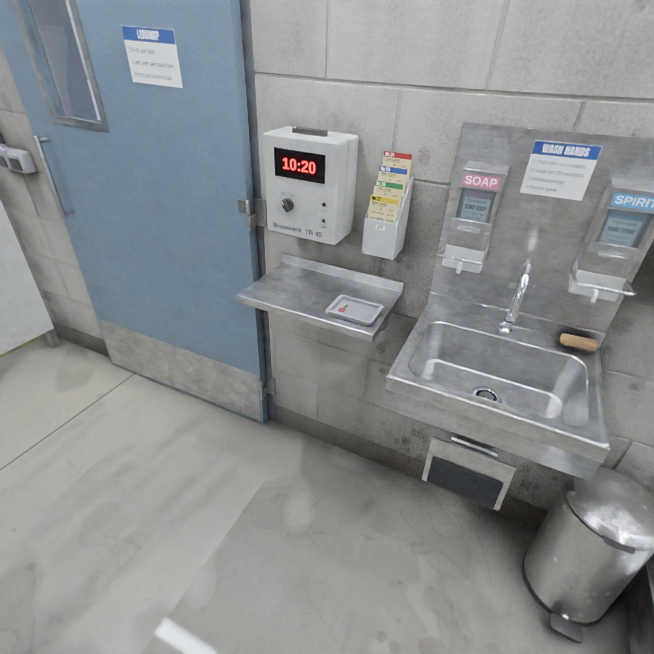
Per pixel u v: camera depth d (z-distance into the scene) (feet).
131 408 7.262
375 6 3.609
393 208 4.030
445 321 4.440
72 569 5.107
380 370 5.559
